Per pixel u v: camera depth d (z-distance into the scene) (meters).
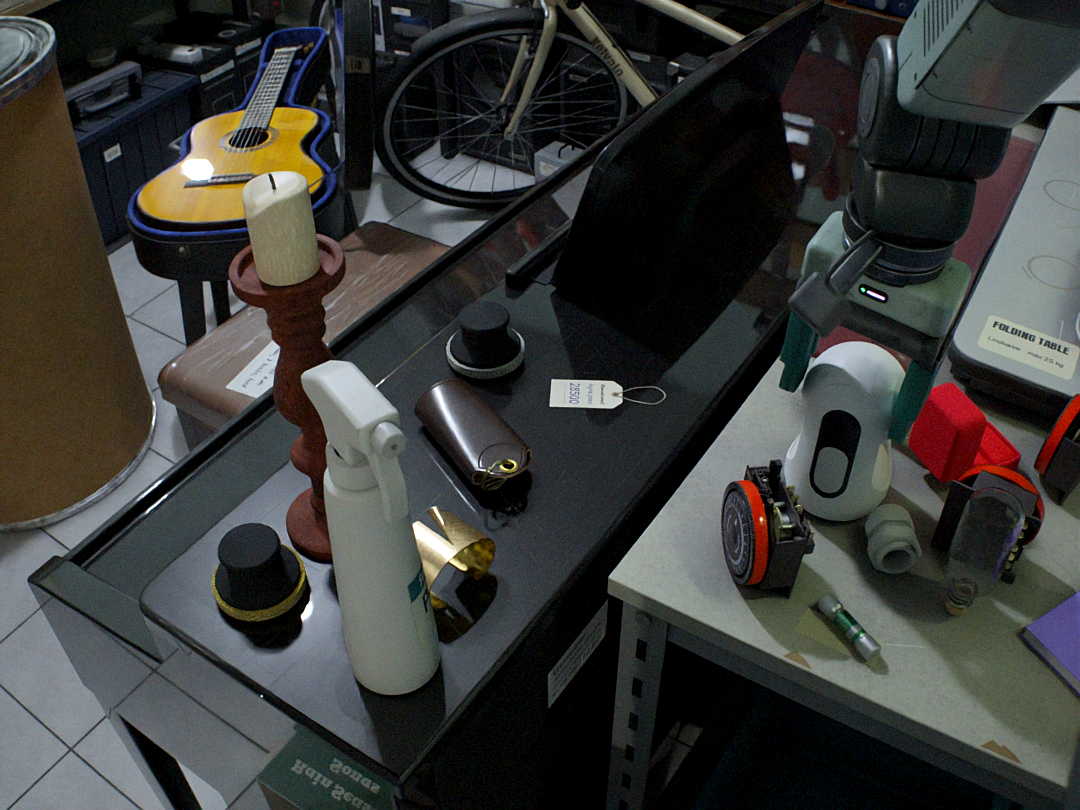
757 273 1.012
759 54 1.082
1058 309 0.872
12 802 1.566
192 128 2.131
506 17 2.324
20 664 1.782
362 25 1.634
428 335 1.181
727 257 1.034
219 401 1.576
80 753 1.645
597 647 0.883
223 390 1.583
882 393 0.670
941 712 0.620
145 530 0.973
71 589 0.872
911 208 0.541
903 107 0.483
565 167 1.472
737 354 0.916
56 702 1.722
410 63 2.399
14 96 1.586
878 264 0.573
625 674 0.790
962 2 0.383
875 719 0.657
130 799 1.585
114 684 0.924
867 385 0.670
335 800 0.719
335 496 0.552
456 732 0.654
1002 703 0.621
